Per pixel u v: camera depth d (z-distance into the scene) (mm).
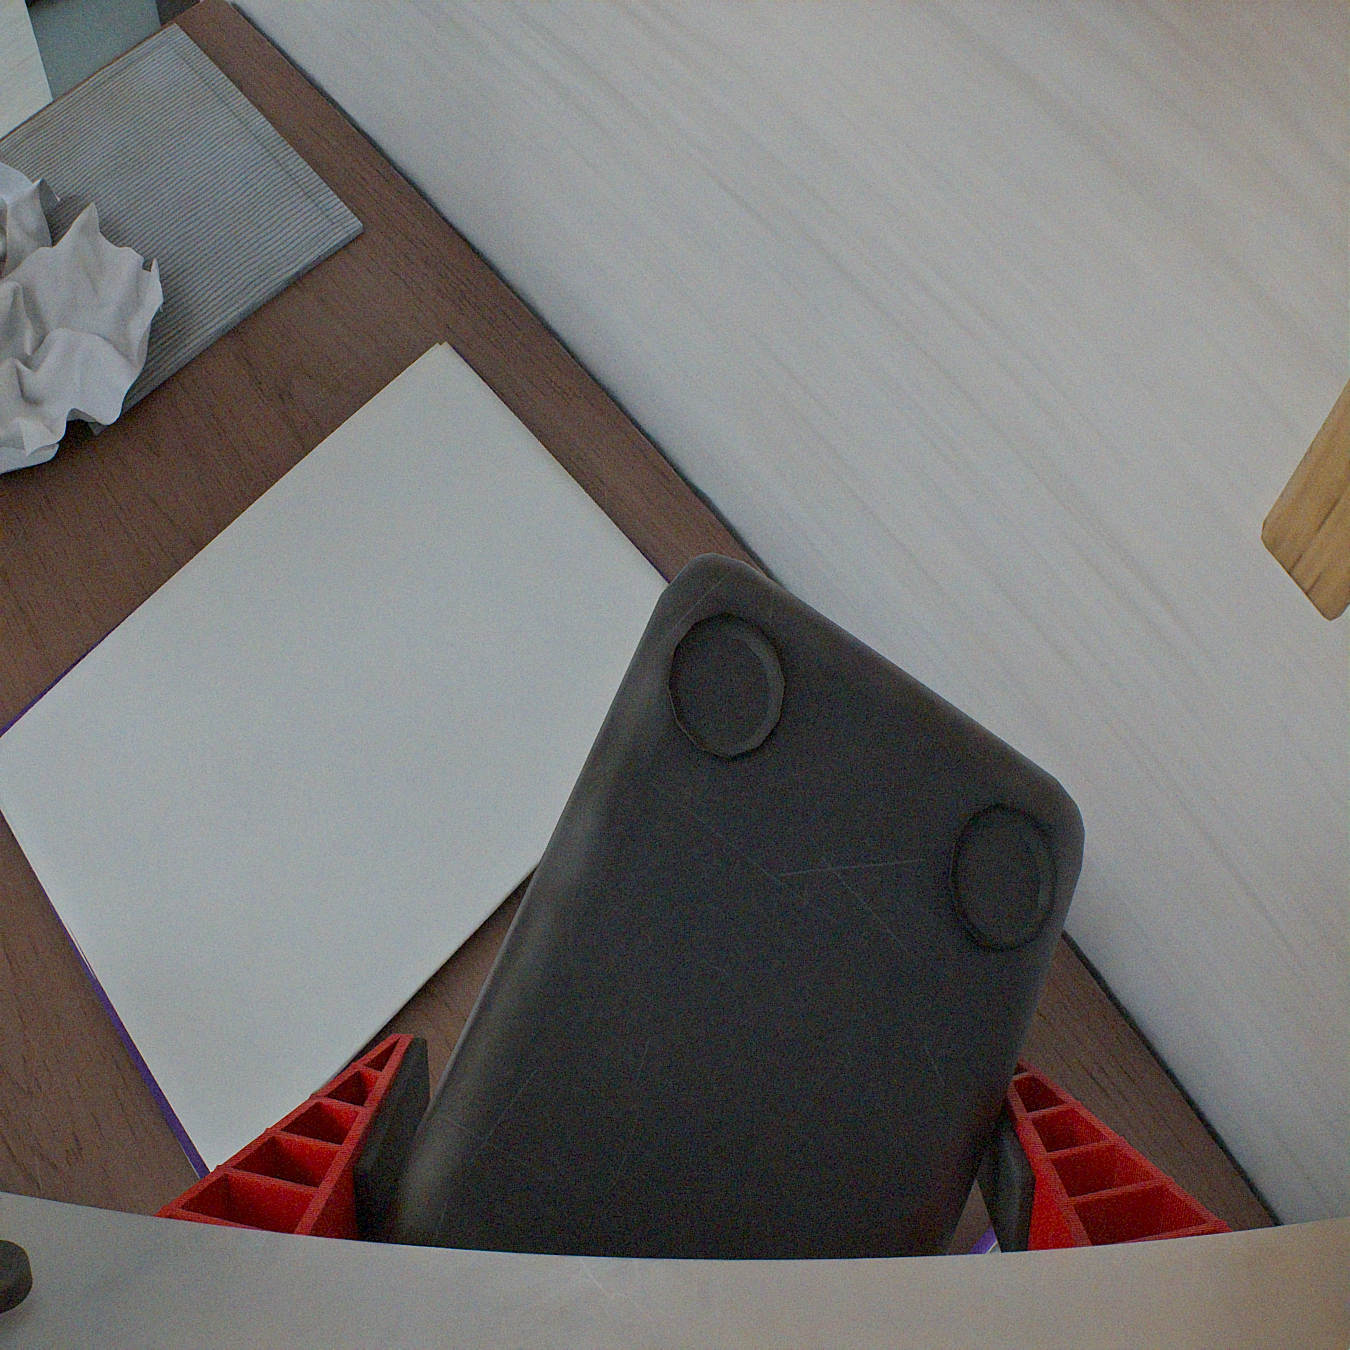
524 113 493
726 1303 74
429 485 514
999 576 392
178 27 654
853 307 388
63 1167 412
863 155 347
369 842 452
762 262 416
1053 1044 426
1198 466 295
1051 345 322
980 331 344
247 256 575
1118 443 318
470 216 580
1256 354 261
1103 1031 427
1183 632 328
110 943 437
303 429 536
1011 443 356
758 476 488
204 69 636
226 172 600
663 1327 73
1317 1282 66
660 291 479
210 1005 428
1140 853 391
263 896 444
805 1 332
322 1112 146
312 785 461
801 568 495
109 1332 72
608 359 541
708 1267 78
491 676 478
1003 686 418
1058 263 305
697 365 485
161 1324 74
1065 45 265
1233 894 357
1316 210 226
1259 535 287
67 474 530
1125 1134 412
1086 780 400
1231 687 320
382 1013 427
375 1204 136
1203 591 314
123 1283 77
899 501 419
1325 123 213
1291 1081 367
